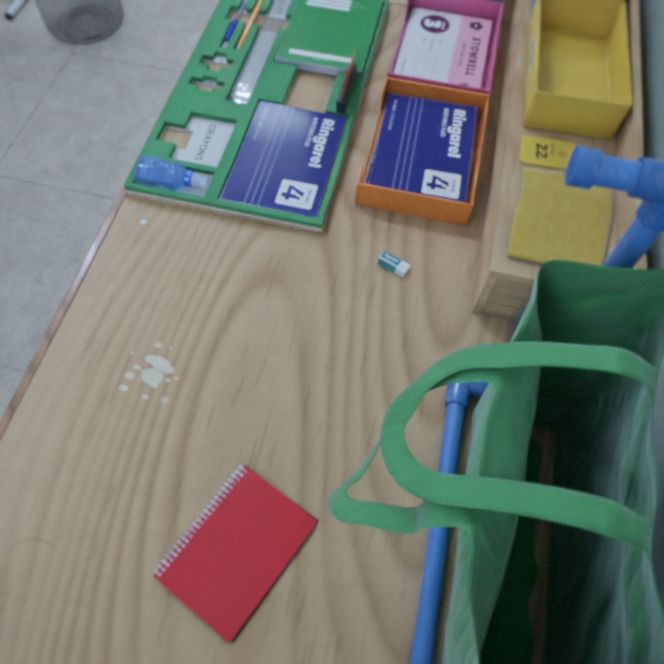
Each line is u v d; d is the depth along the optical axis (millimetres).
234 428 735
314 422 741
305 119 966
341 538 676
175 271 842
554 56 923
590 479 627
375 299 828
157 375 764
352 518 488
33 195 1879
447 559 668
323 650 622
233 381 764
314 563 663
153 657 616
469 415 750
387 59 1067
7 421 732
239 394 756
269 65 1023
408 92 991
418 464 431
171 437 727
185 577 644
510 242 748
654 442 650
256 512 680
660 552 591
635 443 455
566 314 532
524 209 774
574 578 608
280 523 676
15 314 1675
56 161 1948
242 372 771
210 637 626
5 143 1981
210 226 881
